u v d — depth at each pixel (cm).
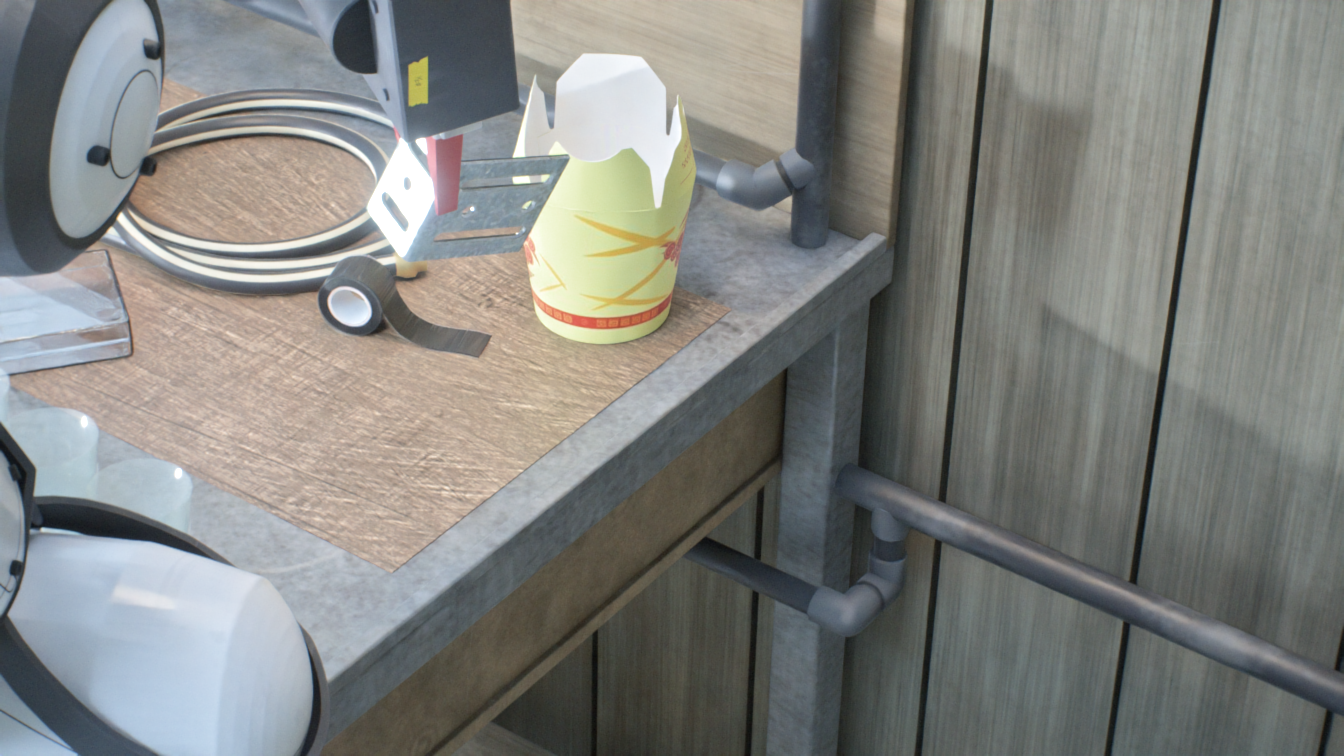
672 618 220.5
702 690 222.3
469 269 184.2
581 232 171.9
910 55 181.7
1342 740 186.4
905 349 193.4
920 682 207.4
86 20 74.5
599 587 181.8
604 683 229.0
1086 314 182.9
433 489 164.6
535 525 161.2
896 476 199.4
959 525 191.3
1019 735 203.8
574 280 174.5
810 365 190.9
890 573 196.9
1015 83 177.9
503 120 200.6
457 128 130.4
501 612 172.4
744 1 184.9
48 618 99.3
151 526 106.0
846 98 183.6
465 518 162.5
